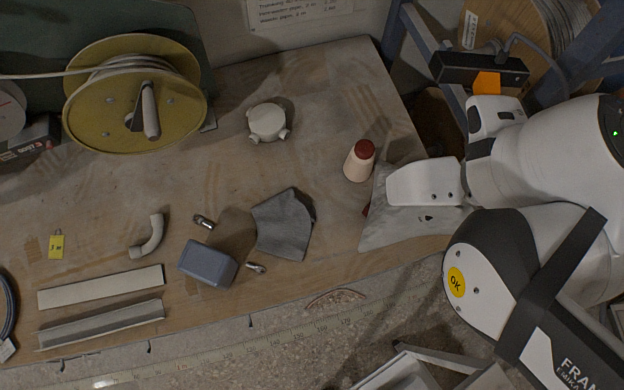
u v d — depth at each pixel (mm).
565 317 187
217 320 685
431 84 1312
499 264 228
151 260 721
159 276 704
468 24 780
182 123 682
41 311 669
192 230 747
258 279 716
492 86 391
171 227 747
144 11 547
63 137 757
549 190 278
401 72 1180
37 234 729
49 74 502
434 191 404
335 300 1514
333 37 928
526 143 289
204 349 1424
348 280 719
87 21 519
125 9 529
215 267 628
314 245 743
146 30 585
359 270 727
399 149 824
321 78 887
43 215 745
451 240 278
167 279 709
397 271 1562
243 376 1391
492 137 343
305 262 730
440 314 1497
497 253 232
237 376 1390
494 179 337
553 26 596
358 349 1442
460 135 1049
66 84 575
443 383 1391
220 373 1391
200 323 681
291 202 752
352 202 777
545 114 279
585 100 242
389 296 1522
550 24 595
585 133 230
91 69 532
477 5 725
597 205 245
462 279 252
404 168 421
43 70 568
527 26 607
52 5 465
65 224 740
